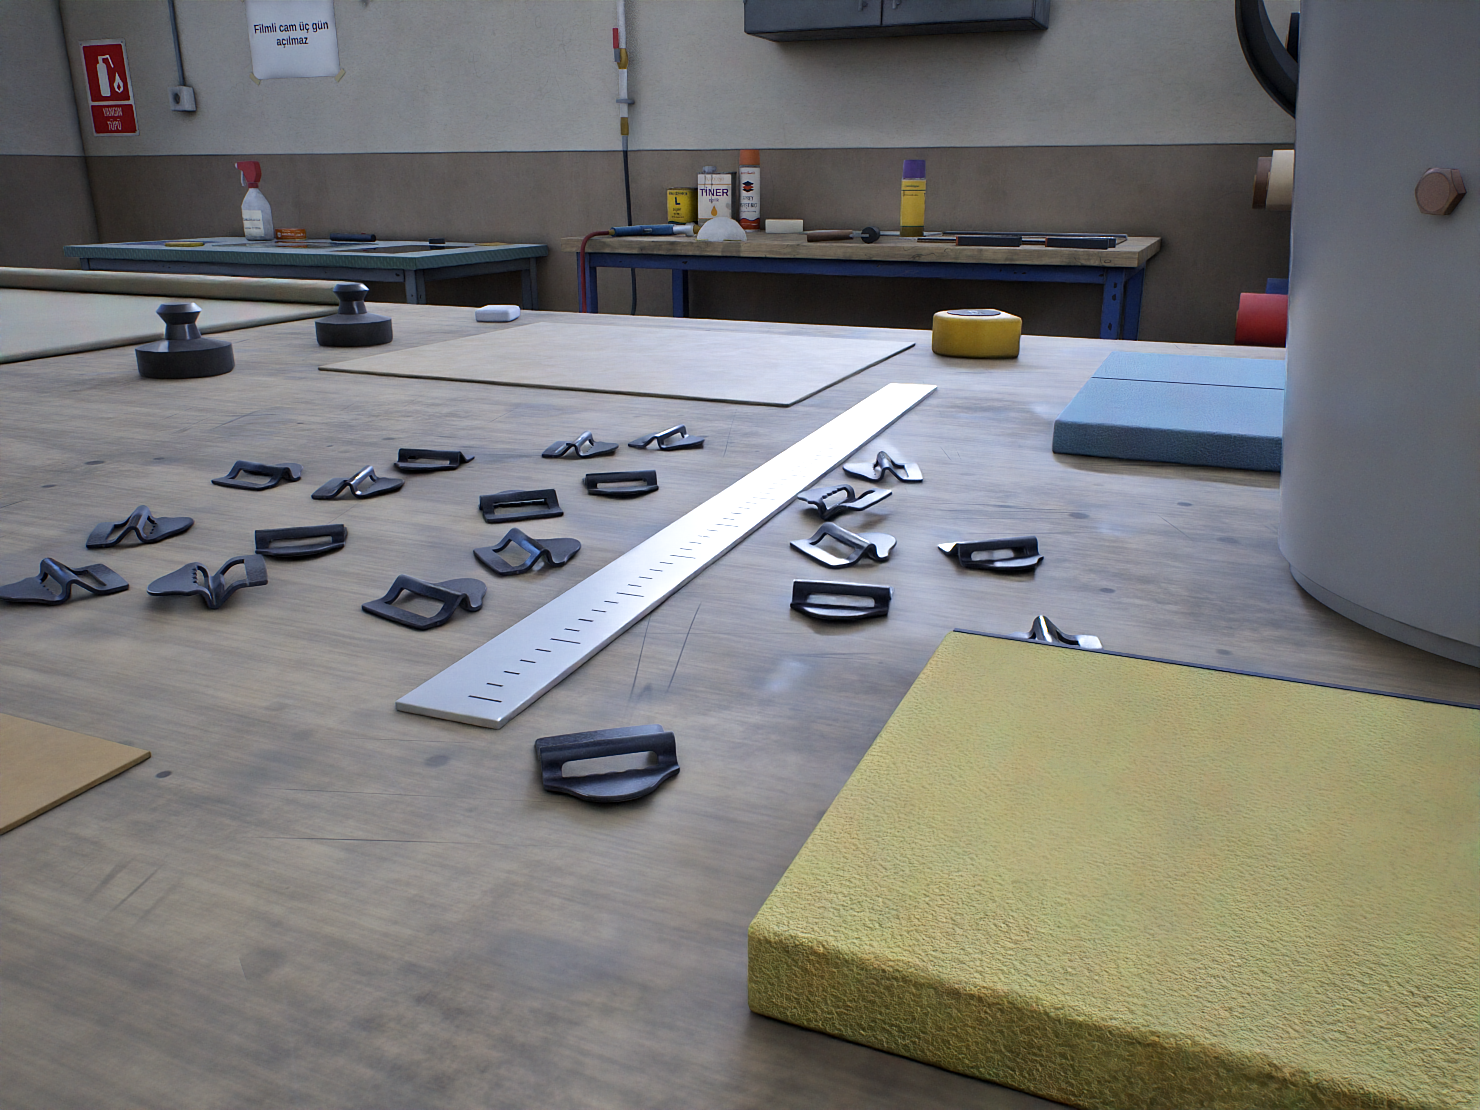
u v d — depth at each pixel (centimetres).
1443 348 35.1
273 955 23.3
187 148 439.0
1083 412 67.5
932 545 49.5
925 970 19.9
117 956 23.3
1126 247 266.9
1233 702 30.1
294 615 41.6
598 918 24.5
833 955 20.5
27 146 439.1
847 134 339.7
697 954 23.4
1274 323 274.2
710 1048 20.8
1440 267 34.6
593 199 378.2
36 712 34.0
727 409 78.8
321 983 22.5
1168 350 106.0
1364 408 38.3
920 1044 20.3
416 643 39.0
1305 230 40.8
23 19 431.8
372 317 109.6
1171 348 107.3
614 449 65.8
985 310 104.5
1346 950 20.4
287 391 85.5
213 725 33.2
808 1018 21.1
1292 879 22.5
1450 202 33.5
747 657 37.9
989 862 23.0
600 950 23.5
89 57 444.8
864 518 53.5
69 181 456.3
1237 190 303.9
